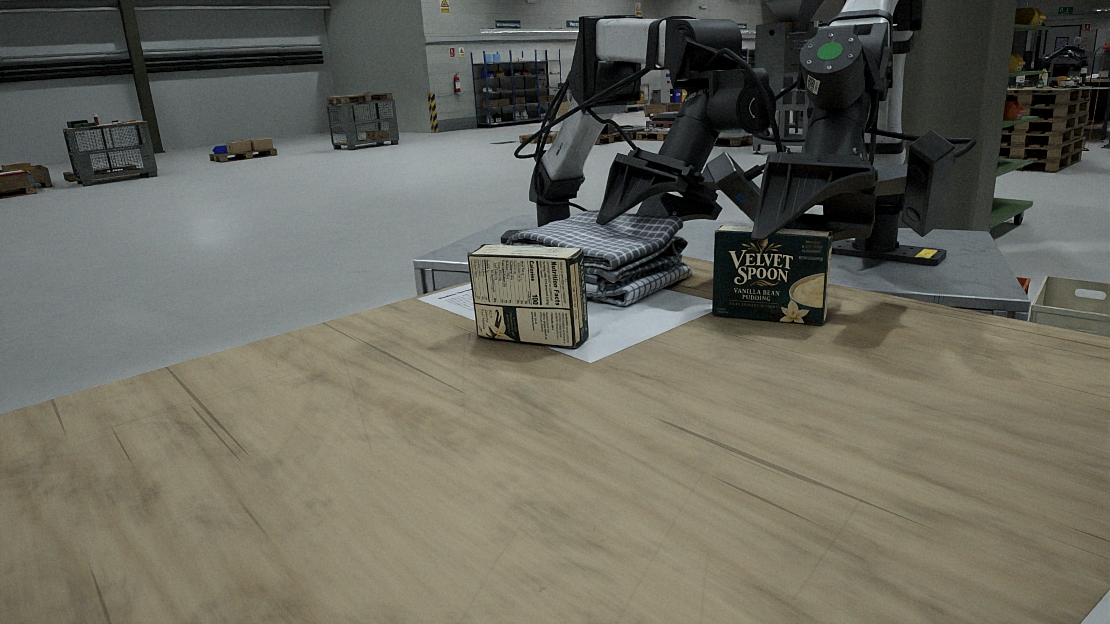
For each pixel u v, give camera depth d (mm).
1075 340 596
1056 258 4222
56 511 432
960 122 3833
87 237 6884
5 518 426
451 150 13229
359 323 755
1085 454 425
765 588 336
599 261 747
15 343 3819
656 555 365
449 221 6446
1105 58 9713
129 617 338
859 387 537
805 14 9263
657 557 363
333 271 4930
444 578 357
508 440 491
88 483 463
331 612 337
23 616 341
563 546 376
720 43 789
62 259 5935
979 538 359
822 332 651
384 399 567
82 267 5576
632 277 775
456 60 18297
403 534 394
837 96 669
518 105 19213
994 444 445
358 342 698
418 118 18726
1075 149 7749
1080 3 20277
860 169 632
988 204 3911
